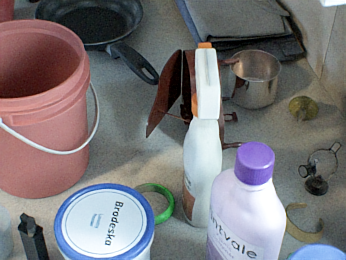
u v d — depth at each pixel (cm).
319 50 103.6
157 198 86.4
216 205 66.2
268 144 94.5
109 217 71.0
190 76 87.9
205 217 80.9
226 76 106.3
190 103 96.3
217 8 111.3
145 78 97.8
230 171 65.5
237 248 66.2
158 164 91.1
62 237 68.9
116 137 95.1
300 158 92.4
